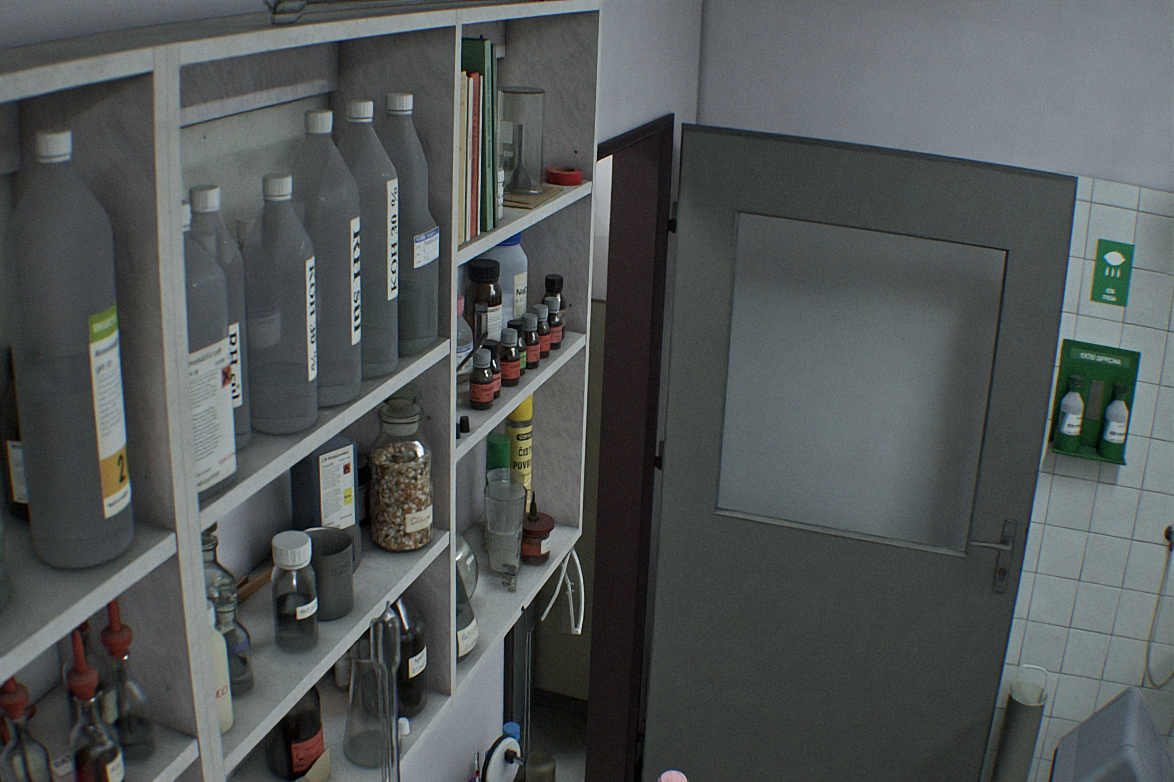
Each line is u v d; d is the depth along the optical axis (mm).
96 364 926
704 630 3655
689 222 3332
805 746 3654
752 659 3630
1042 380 3129
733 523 3531
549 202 1898
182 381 1025
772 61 3501
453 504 1669
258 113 1404
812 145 3167
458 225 1597
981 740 3461
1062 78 3210
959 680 3434
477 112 1613
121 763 1001
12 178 1011
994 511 3268
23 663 849
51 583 935
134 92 936
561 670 4327
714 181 3279
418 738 1644
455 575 1707
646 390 3517
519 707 4245
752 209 3266
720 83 3574
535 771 2054
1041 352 3111
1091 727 2963
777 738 3677
